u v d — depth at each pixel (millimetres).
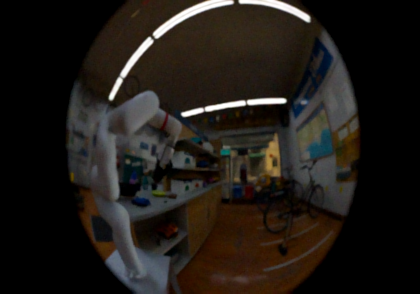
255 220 1788
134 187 518
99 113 1523
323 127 1028
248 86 2880
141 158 3407
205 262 737
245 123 3899
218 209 2054
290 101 2563
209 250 991
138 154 3262
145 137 4156
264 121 3878
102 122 140
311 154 1587
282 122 3216
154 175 518
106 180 129
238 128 4304
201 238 1072
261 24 970
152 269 147
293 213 1048
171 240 614
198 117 4986
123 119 163
